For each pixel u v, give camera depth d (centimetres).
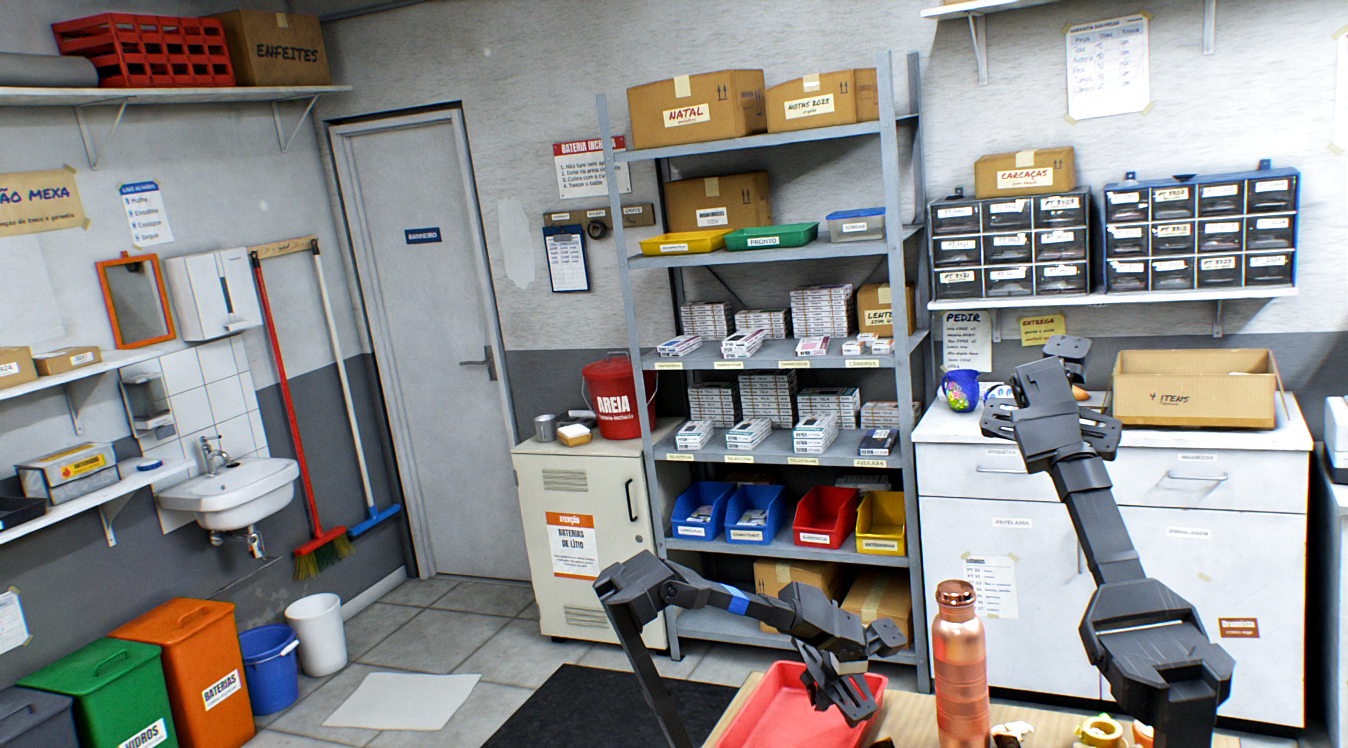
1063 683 299.6
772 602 126.7
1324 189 276.2
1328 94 270.3
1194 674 88.2
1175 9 278.6
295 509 405.3
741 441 332.9
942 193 317.6
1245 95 277.5
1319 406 290.9
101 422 331.9
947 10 276.6
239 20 349.3
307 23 377.8
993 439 286.6
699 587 117.8
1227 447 261.8
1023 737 152.4
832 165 329.6
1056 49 293.2
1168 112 285.9
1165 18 280.1
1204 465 266.4
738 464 375.5
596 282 379.3
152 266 347.6
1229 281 285.5
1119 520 98.5
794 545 333.5
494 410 424.6
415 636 407.1
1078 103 294.3
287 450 401.6
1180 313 298.9
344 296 429.6
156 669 313.4
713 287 359.5
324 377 419.2
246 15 351.2
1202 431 269.2
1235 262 288.6
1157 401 271.7
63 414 320.7
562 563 370.1
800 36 322.5
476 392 426.0
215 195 371.6
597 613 369.8
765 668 350.6
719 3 330.4
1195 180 276.0
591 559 363.9
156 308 348.9
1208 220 288.4
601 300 380.6
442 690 362.7
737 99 302.8
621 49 349.1
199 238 365.4
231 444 376.6
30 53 313.6
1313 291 283.6
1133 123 290.3
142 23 315.9
